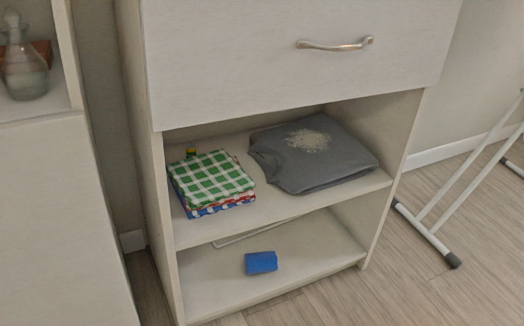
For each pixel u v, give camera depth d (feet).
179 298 2.663
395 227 4.404
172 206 2.646
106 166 3.133
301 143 3.249
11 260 1.857
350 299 3.530
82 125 1.665
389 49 2.174
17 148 1.566
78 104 1.664
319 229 3.896
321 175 2.898
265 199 2.799
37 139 1.592
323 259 3.568
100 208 1.961
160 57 1.573
